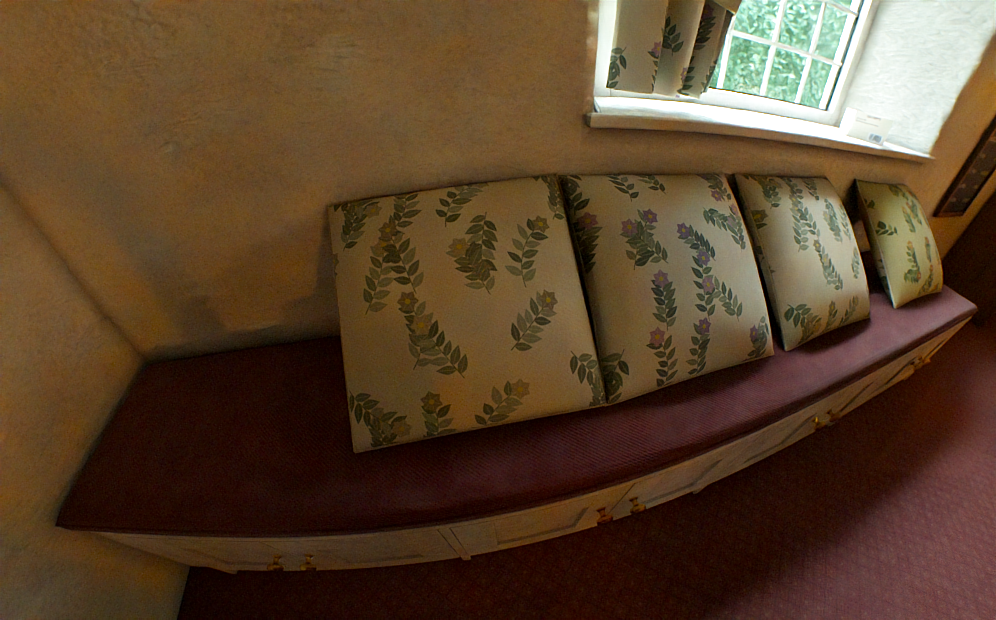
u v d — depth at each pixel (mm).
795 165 659
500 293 483
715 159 621
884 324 614
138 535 379
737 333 524
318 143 478
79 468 421
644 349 510
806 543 603
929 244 646
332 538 432
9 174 325
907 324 607
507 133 531
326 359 638
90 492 376
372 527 416
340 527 409
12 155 312
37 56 255
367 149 504
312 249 596
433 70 444
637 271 522
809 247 571
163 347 651
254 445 482
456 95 476
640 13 483
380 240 489
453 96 476
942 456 663
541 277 502
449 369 461
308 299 663
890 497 624
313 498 422
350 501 424
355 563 584
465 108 493
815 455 783
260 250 571
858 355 552
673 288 516
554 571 666
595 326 551
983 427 691
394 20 385
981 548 447
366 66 420
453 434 507
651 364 510
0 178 322
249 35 347
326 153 492
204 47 337
